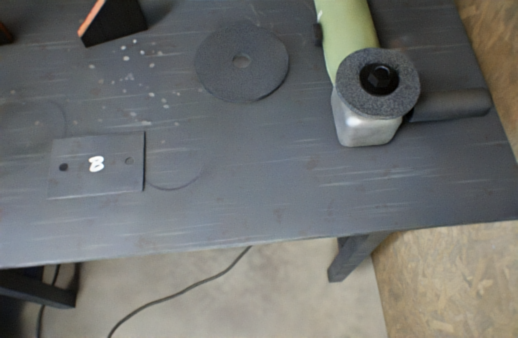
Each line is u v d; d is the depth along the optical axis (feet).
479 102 1.411
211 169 1.467
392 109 1.245
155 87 1.617
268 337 3.836
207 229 1.374
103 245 1.354
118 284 4.048
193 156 1.489
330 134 1.523
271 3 1.799
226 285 4.037
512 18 1.727
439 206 1.402
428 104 1.405
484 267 2.104
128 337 3.845
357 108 1.247
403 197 1.417
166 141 1.516
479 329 2.204
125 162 1.478
